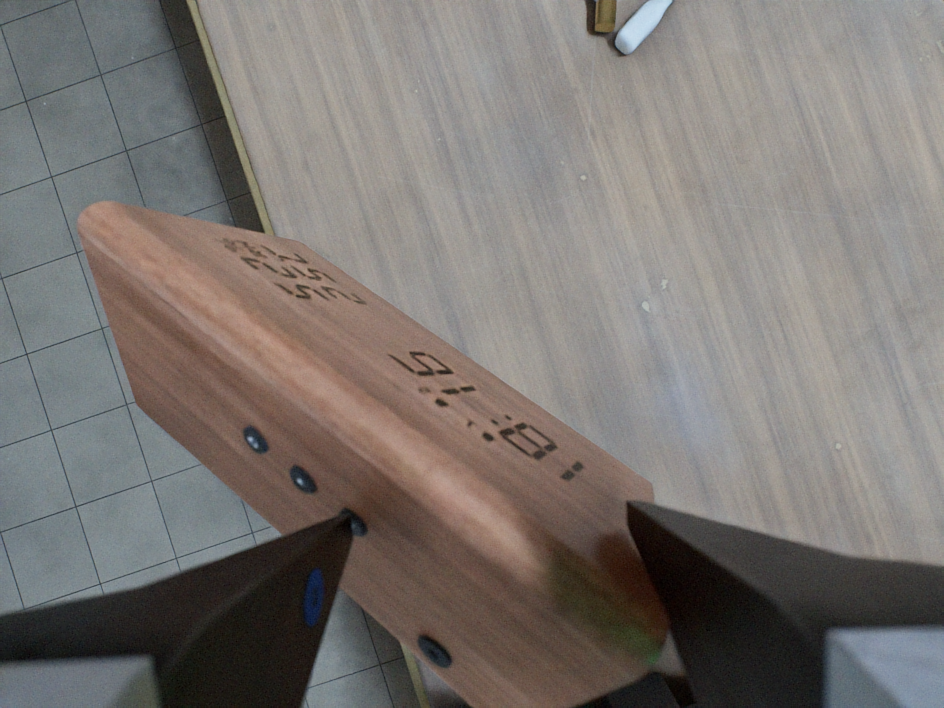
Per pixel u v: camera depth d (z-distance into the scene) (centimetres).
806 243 23.5
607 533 9.9
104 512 118.9
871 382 23.3
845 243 23.4
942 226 23.2
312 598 8.2
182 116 118.9
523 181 24.0
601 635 7.9
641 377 23.7
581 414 23.8
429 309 24.1
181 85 119.0
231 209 118.3
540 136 23.9
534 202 23.9
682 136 23.7
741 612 5.7
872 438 23.3
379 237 24.2
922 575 5.4
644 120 23.8
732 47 23.6
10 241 120.2
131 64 119.5
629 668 7.9
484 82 24.1
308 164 24.3
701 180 23.7
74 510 119.1
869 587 5.2
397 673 116.0
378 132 24.2
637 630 7.9
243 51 24.5
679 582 7.6
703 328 23.6
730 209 23.6
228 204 118.4
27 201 120.1
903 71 23.4
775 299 23.5
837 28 23.5
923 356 23.2
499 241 24.0
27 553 119.4
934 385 23.2
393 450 9.0
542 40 24.0
